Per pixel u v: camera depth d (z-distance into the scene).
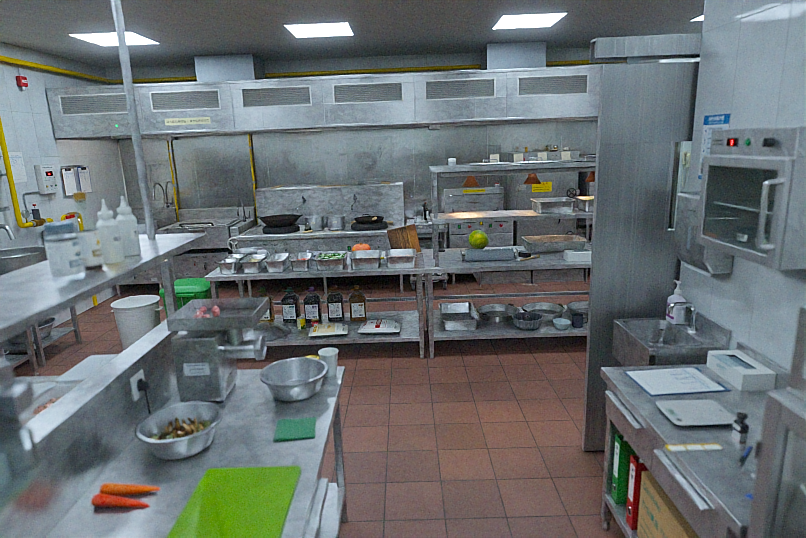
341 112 5.766
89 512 1.524
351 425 3.496
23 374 4.529
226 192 7.297
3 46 5.160
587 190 6.521
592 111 5.741
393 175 7.223
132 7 4.112
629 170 2.705
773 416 1.197
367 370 4.337
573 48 6.821
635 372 2.267
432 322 4.440
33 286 1.471
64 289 1.425
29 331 4.427
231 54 6.290
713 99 2.448
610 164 2.698
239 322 2.022
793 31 1.936
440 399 3.801
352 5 4.310
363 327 4.575
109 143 6.965
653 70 2.589
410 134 7.092
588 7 4.691
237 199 7.319
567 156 4.468
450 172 4.247
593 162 4.095
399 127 7.059
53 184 5.718
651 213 2.756
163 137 6.972
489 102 5.728
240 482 1.601
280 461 1.735
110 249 1.723
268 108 5.762
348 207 7.172
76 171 6.242
